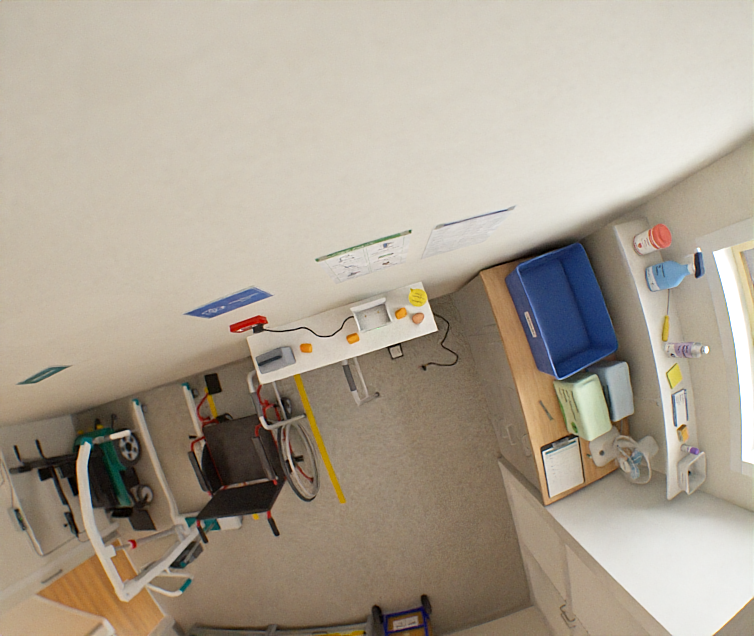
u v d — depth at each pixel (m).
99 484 1.753
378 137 0.329
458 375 2.424
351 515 2.346
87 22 0.079
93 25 0.084
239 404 2.402
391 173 0.423
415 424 2.399
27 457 1.572
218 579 2.279
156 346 0.950
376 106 0.275
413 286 1.437
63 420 2.163
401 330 1.424
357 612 2.270
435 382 2.420
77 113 0.134
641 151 0.511
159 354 1.097
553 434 1.511
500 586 2.291
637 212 1.102
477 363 2.271
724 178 0.626
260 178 0.333
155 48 0.126
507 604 2.273
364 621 2.261
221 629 2.222
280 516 2.340
